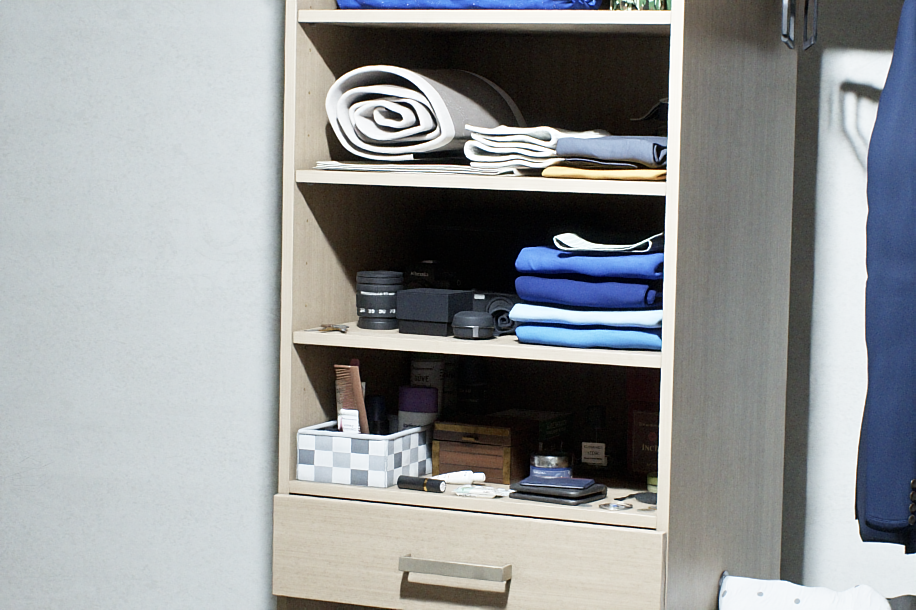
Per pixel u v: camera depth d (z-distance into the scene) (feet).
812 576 13.063
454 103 11.550
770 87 11.919
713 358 11.314
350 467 11.546
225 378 13.877
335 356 12.033
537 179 11.006
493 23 11.104
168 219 13.964
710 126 11.081
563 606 11.017
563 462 11.594
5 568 14.618
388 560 11.379
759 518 12.155
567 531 10.983
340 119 11.502
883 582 12.900
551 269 11.117
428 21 11.180
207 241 13.864
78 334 14.279
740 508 11.844
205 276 13.886
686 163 10.794
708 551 11.406
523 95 12.934
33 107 14.301
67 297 14.294
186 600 14.092
